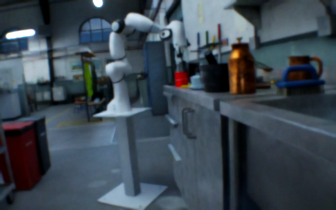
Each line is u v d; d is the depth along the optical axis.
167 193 2.142
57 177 2.664
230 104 0.679
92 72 7.191
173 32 1.664
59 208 1.963
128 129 2.030
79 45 11.985
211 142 0.976
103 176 2.634
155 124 5.233
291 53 1.322
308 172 0.435
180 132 1.646
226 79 1.027
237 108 0.631
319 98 0.730
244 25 1.849
